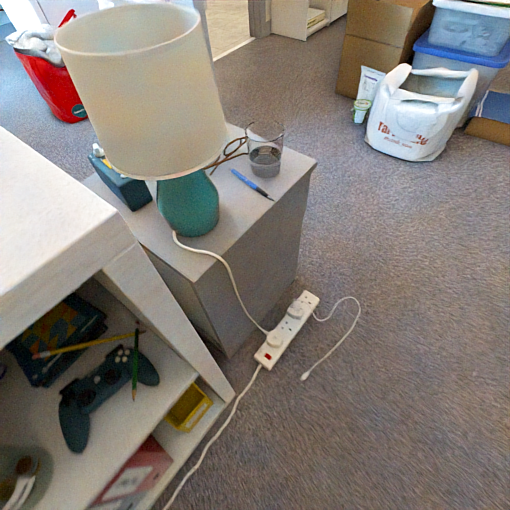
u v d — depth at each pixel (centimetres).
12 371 51.9
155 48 27.4
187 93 31.8
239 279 64.2
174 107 31.7
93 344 50.3
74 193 21.9
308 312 94.3
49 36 145.6
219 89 189.5
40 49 144.8
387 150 141.7
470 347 89.1
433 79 137.1
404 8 130.4
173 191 45.7
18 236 19.6
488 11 117.9
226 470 74.2
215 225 54.5
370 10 139.7
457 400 81.0
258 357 86.7
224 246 52.4
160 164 35.8
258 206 57.8
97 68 27.7
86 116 173.9
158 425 77.4
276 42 229.7
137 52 27.0
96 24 35.1
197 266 50.2
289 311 91.5
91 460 43.8
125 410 47.5
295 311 91.4
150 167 36.0
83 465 43.4
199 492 71.9
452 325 93.3
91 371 48.6
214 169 62.4
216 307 61.8
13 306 18.1
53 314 53.3
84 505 40.8
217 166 62.4
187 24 35.8
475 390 82.3
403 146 136.2
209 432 79.1
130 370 47.9
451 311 96.0
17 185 22.7
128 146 34.0
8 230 20.0
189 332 39.7
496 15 117.2
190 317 88.4
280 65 205.9
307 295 97.7
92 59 27.2
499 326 92.4
